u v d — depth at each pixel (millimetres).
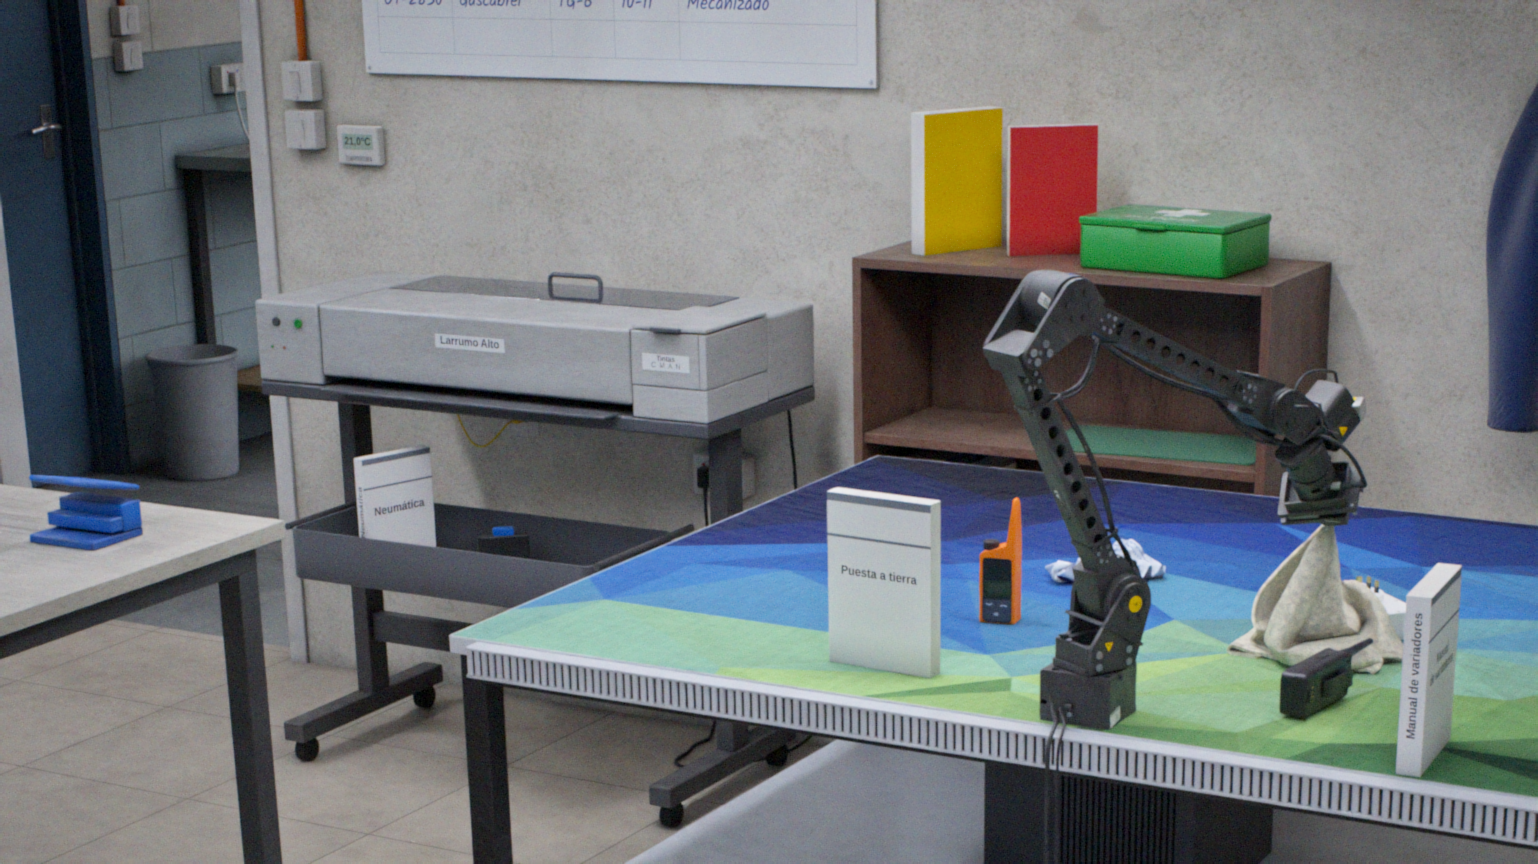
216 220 8417
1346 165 4809
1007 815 4259
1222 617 3960
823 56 5225
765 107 5333
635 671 3768
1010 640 3867
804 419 5511
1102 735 3476
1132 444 4973
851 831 4559
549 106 5573
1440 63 4673
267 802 3944
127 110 8010
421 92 5715
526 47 5542
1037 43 5019
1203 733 3465
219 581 3779
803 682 3697
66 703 6100
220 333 8517
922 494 4703
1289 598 3717
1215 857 4203
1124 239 4783
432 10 5624
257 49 5875
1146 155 4984
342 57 5785
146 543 3722
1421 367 4857
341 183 5889
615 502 5799
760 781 5524
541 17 5502
